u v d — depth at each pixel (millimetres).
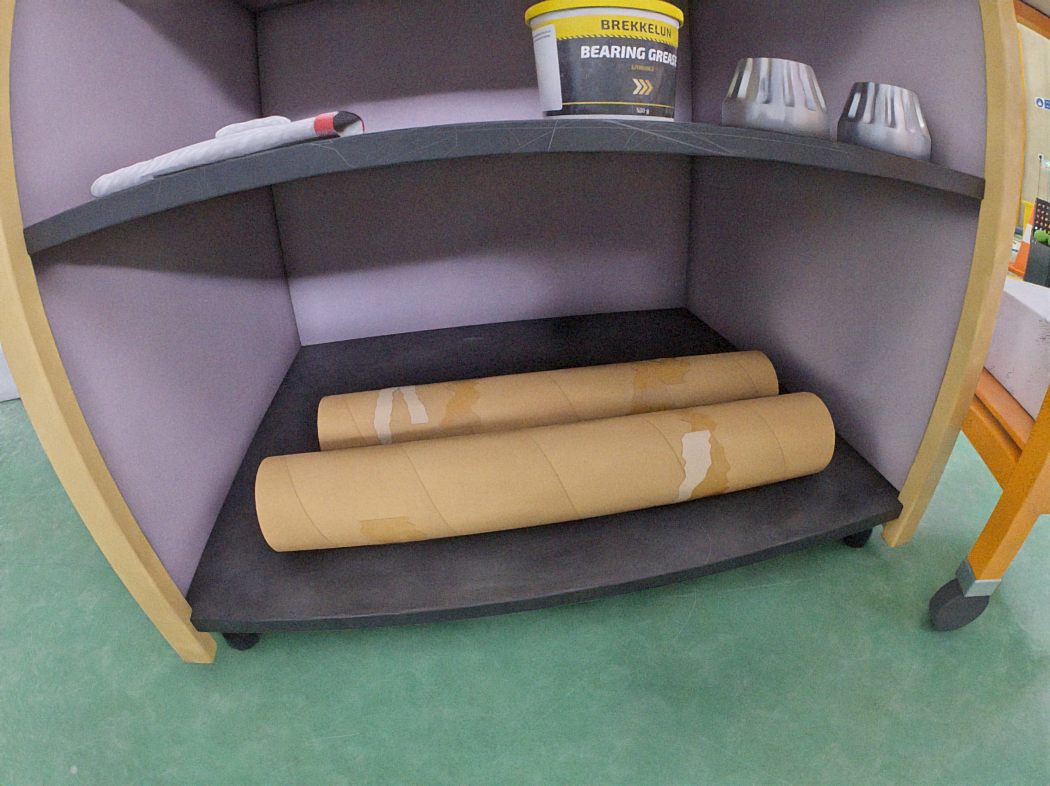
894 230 442
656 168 871
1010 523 303
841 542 530
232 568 440
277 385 781
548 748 358
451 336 926
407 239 873
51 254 256
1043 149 3529
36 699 319
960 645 363
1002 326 403
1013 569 424
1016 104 234
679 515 491
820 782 288
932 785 245
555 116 324
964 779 234
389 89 735
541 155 834
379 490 425
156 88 375
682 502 508
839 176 508
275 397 753
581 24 272
